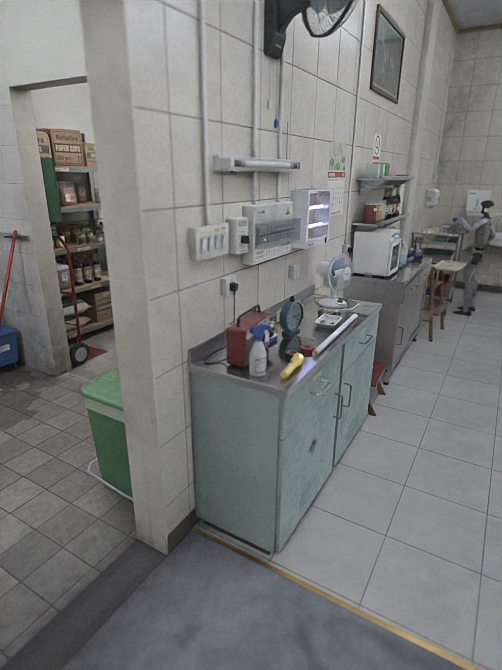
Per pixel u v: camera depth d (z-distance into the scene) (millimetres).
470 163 5862
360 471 2437
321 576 1800
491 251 6043
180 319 1671
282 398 1571
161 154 1423
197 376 1754
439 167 6064
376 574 1811
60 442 2674
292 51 2032
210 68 1555
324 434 2085
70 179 4170
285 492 1755
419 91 4211
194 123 1534
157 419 1659
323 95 2414
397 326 3236
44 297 3304
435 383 3474
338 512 2141
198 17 1455
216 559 1874
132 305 1534
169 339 1634
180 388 1752
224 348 1913
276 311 2359
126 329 1588
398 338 3394
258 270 2137
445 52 5093
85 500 2204
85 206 3994
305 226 2290
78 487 2295
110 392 1974
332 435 2213
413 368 3739
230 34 1617
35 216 3123
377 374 3049
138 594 1716
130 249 1458
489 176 5795
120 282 1531
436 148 5730
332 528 2044
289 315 2042
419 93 4216
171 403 1718
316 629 1590
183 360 1735
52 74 2581
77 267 4075
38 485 2310
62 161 3765
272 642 1545
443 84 5344
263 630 1585
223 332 1932
